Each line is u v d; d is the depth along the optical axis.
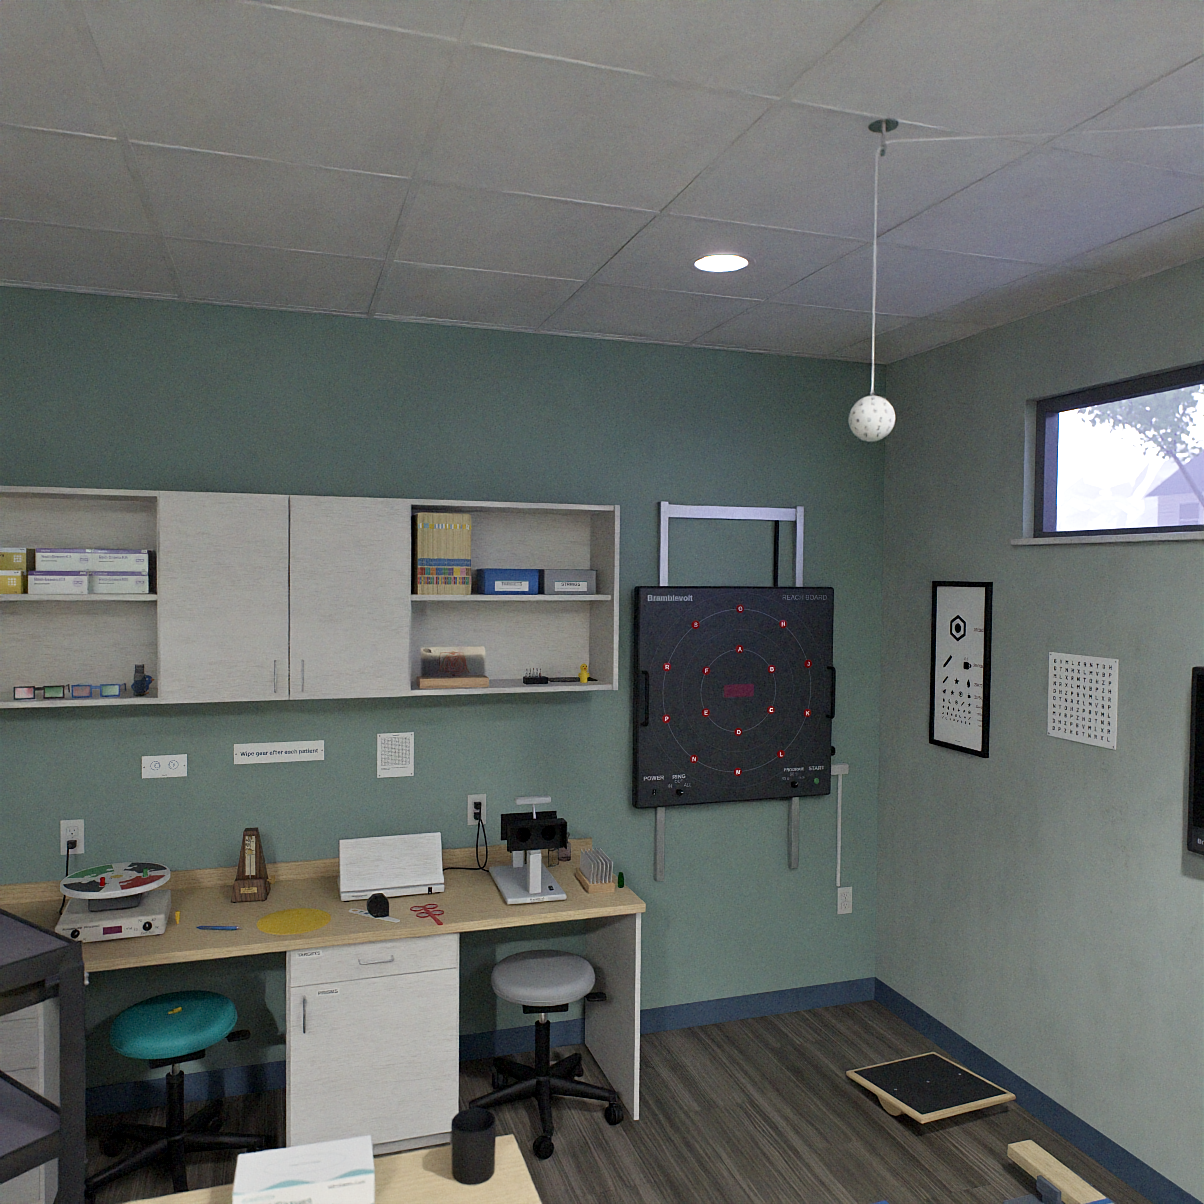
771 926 4.019
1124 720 2.944
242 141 2.029
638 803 3.713
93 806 3.209
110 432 3.189
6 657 3.104
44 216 2.476
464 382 3.548
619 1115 3.208
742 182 2.217
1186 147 2.014
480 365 3.564
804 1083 3.491
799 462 3.990
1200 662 2.700
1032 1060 3.306
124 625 3.208
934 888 3.804
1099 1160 3.030
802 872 4.057
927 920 3.845
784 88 1.786
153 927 2.846
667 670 3.729
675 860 3.874
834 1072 3.570
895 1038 3.837
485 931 3.639
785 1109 3.321
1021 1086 3.350
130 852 3.249
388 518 3.183
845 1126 3.222
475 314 3.383
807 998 4.079
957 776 3.674
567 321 3.466
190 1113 3.261
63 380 3.141
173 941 2.823
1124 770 2.944
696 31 1.600
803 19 1.563
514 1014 3.685
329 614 3.134
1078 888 3.114
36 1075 2.662
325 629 3.132
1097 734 3.035
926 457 3.850
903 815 3.994
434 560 3.281
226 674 3.042
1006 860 3.425
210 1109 3.103
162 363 3.231
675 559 3.832
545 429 3.649
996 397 3.472
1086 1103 3.084
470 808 3.601
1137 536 2.869
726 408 3.879
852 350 3.872
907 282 2.964
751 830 3.976
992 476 3.492
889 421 1.909
